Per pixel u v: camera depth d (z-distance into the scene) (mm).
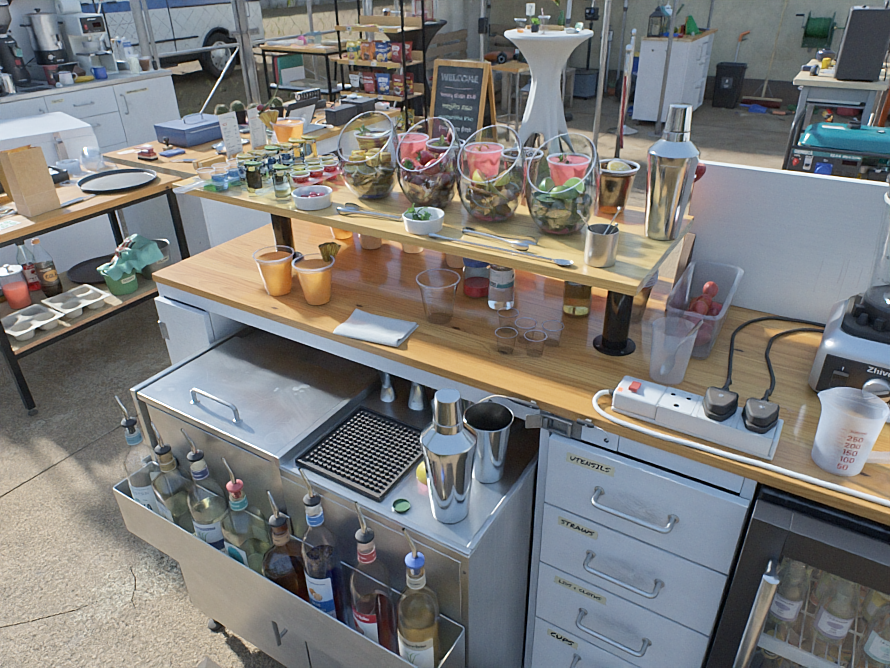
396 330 1347
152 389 1420
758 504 973
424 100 6111
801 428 1058
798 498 977
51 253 3624
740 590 1021
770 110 7617
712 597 1104
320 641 1207
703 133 6696
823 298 1325
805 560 936
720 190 1339
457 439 1009
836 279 1296
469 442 1017
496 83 8082
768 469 973
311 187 1476
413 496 1152
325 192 1474
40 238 3560
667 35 6641
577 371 1214
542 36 4948
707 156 5933
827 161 4010
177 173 3079
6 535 2116
